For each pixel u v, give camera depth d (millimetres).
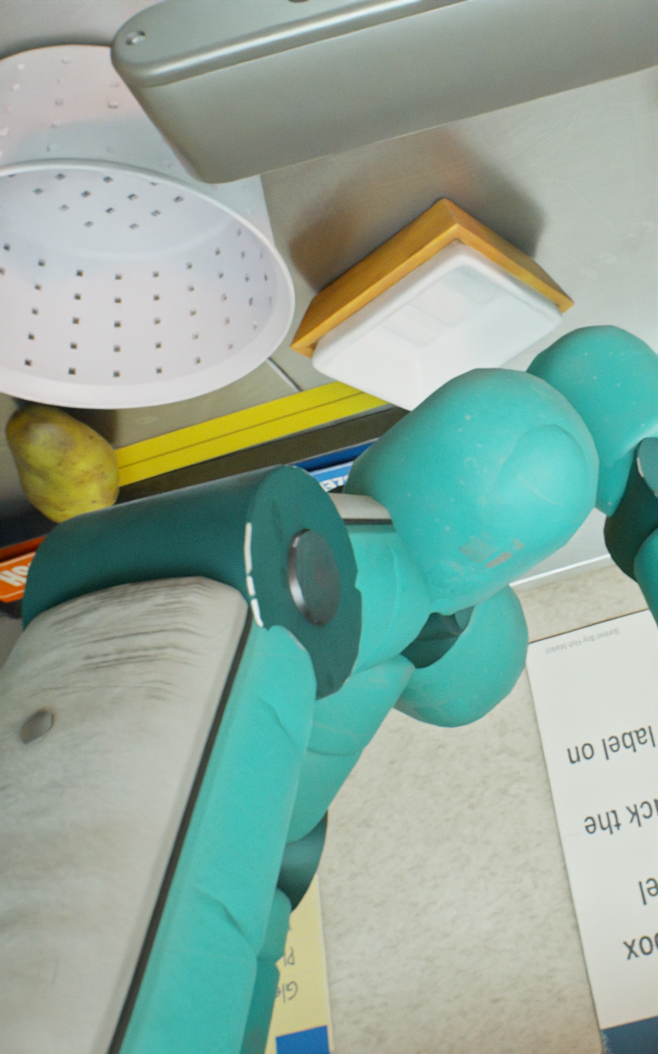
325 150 239
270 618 67
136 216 456
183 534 68
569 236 539
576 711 664
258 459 644
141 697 56
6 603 736
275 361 578
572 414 99
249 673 62
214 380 448
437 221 477
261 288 438
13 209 436
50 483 556
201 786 55
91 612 63
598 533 703
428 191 487
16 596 716
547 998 589
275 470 73
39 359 431
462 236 468
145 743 54
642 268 578
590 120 471
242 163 237
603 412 126
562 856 626
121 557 68
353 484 101
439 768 669
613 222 538
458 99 234
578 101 459
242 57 212
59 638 62
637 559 121
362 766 681
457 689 116
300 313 545
